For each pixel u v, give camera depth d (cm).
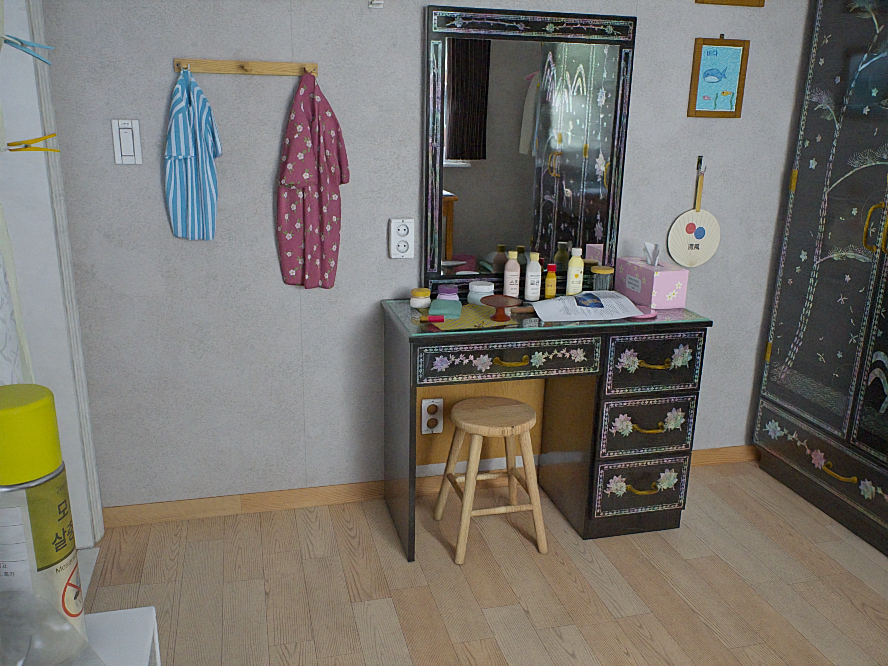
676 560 235.3
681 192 264.7
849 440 246.6
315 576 223.2
